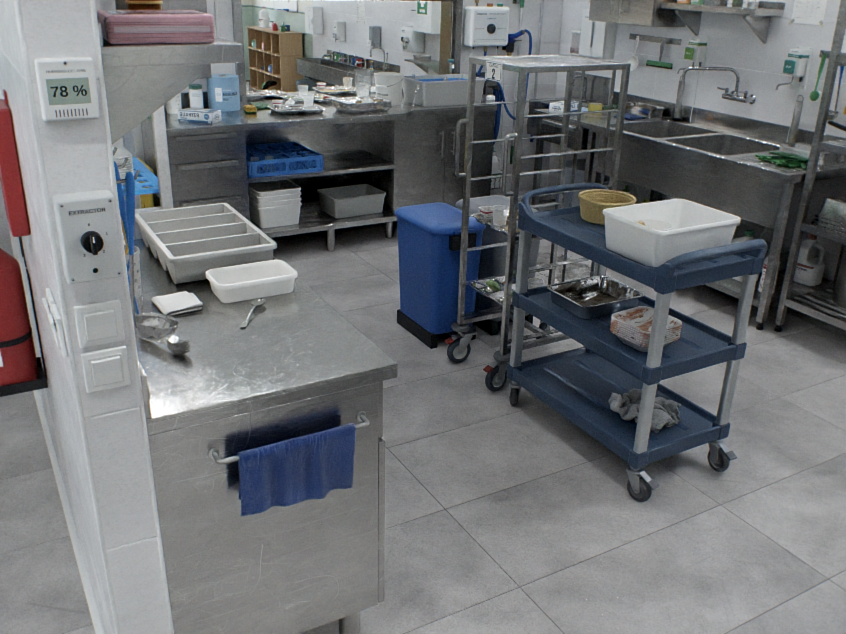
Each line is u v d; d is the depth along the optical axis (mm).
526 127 6615
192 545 1844
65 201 1347
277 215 5210
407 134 5452
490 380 3626
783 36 4738
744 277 2835
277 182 5526
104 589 1859
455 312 4056
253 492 1803
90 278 1412
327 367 1920
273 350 1997
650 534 2763
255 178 4975
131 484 1652
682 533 2772
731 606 2450
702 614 2417
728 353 2905
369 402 1952
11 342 2371
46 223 1437
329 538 2042
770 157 4383
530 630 2343
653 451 2889
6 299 2325
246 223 2641
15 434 3233
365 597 2181
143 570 1739
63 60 1299
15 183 1856
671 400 3116
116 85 1504
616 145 3500
